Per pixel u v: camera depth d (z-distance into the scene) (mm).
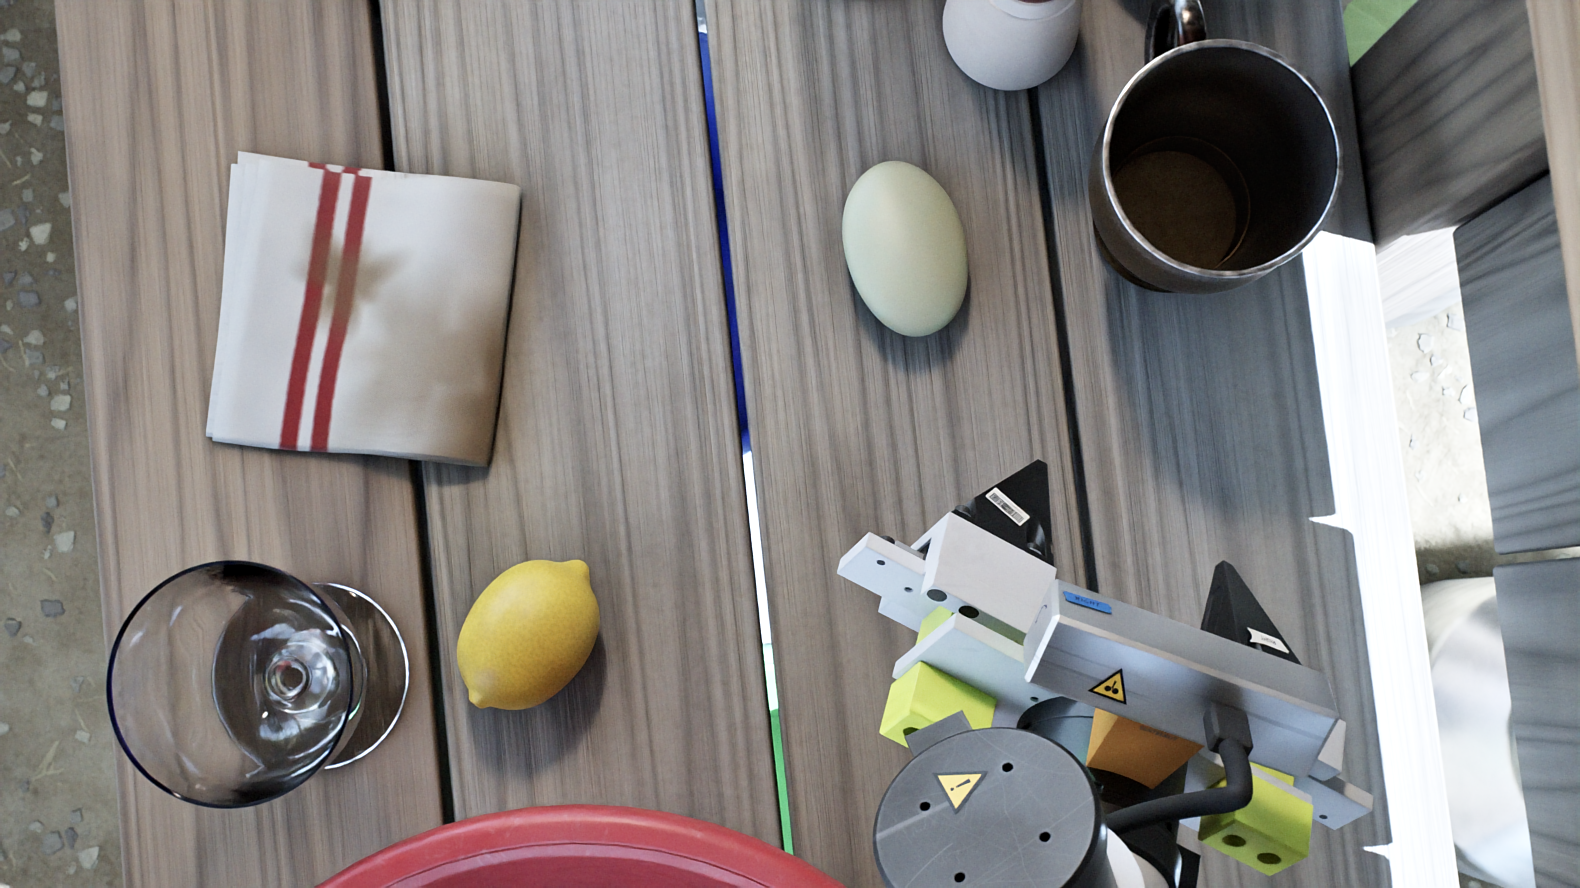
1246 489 905
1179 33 809
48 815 1699
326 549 900
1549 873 830
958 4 880
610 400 907
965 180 915
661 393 907
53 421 1727
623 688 896
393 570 900
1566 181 319
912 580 657
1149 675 590
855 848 890
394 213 903
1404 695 898
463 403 892
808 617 898
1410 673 898
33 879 1695
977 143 916
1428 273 1009
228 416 901
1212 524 904
